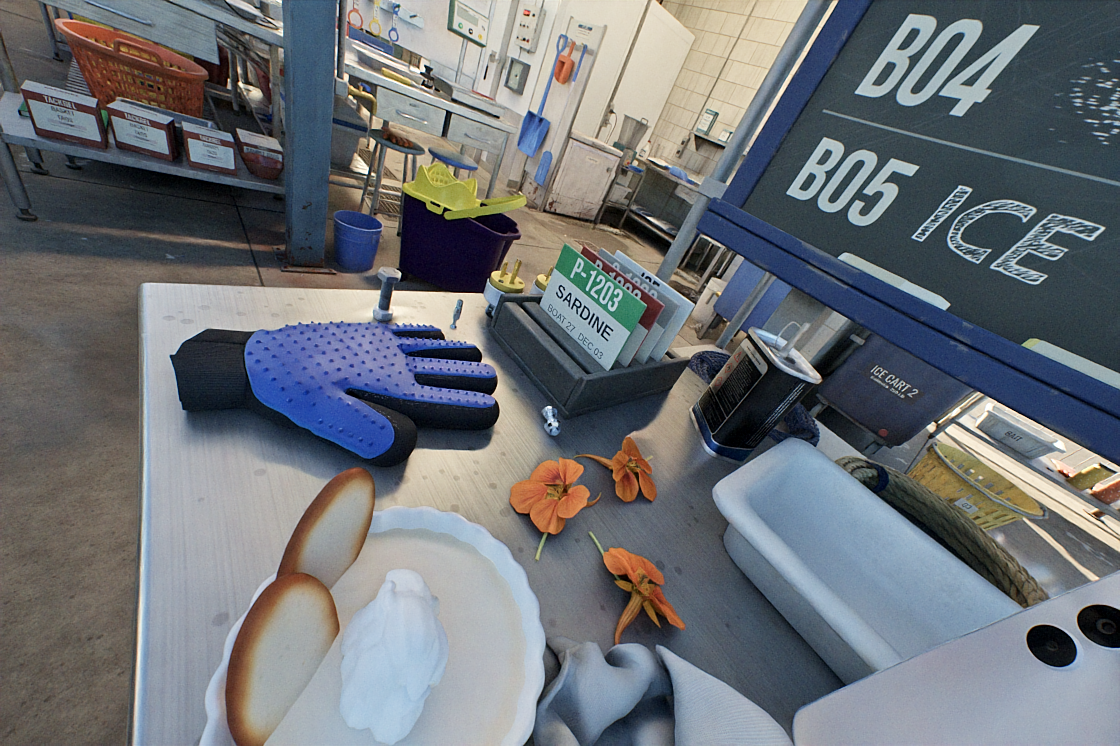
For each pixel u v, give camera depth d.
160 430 0.209
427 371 0.289
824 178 0.418
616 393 0.365
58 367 1.142
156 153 1.647
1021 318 0.332
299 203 1.771
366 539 0.168
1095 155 0.303
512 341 0.376
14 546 0.831
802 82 0.420
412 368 0.284
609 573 0.239
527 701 0.140
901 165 0.374
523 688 0.146
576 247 4.035
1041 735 0.132
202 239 1.843
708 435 0.381
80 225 1.627
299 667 0.123
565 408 0.334
